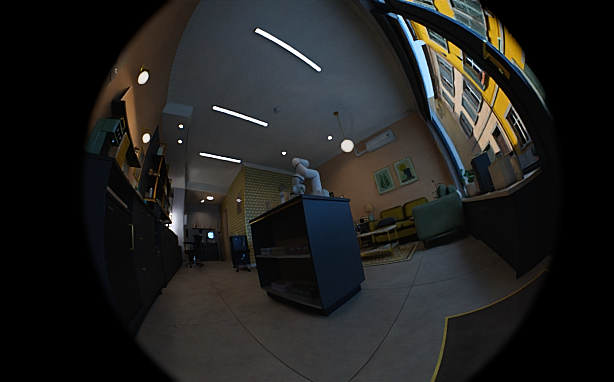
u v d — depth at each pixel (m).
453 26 0.226
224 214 5.722
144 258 0.494
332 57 1.757
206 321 0.524
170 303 0.558
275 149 3.887
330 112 3.001
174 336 0.211
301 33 1.286
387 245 2.065
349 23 1.177
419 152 3.012
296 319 0.713
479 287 0.346
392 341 0.345
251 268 2.994
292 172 5.420
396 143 3.427
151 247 0.711
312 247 0.822
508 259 0.292
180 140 2.066
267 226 1.550
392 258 1.745
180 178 3.254
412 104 2.860
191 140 2.521
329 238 0.952
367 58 1.795
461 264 0.708
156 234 1.030
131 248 0.311
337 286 0.838
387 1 0.482
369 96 2.666
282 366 0.278
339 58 1.785
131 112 0.422
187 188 3.968
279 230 1.489
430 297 0.553
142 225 0.571
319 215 0.961
